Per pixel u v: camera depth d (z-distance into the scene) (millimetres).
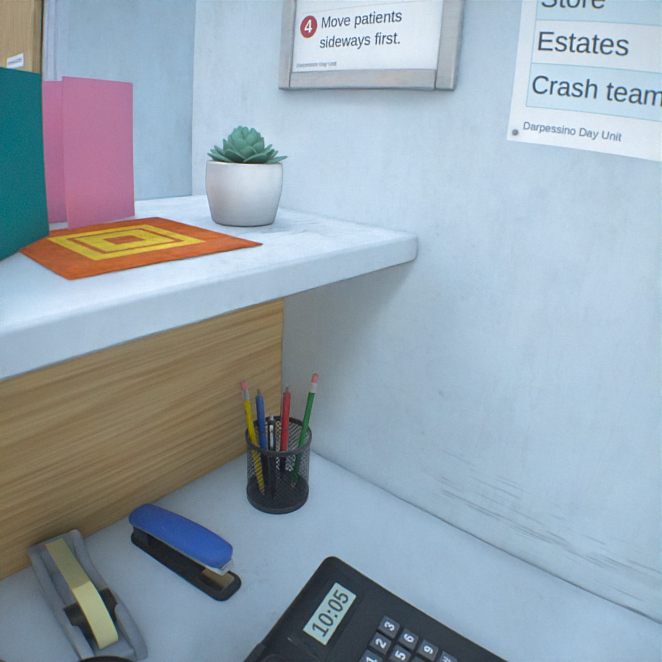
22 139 364
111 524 565
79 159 452
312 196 630
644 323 420
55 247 390
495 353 524
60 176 482
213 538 488
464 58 464
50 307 267
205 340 610
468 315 534
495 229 491
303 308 688
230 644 432
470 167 491
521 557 560
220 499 626
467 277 524
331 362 679
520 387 514
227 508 612
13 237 367
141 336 306
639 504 456
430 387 587
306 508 624
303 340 704
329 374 687
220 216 512
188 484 647
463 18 452
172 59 2480
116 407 532
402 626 414
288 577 517
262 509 608
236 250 418
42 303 272
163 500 613
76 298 284
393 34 497
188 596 479
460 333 545
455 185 506
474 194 496
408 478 643
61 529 509
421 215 540
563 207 443
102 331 282
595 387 463
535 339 492
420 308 570
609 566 489
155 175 2629
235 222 511
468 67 464
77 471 510
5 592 441
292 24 570
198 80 715
